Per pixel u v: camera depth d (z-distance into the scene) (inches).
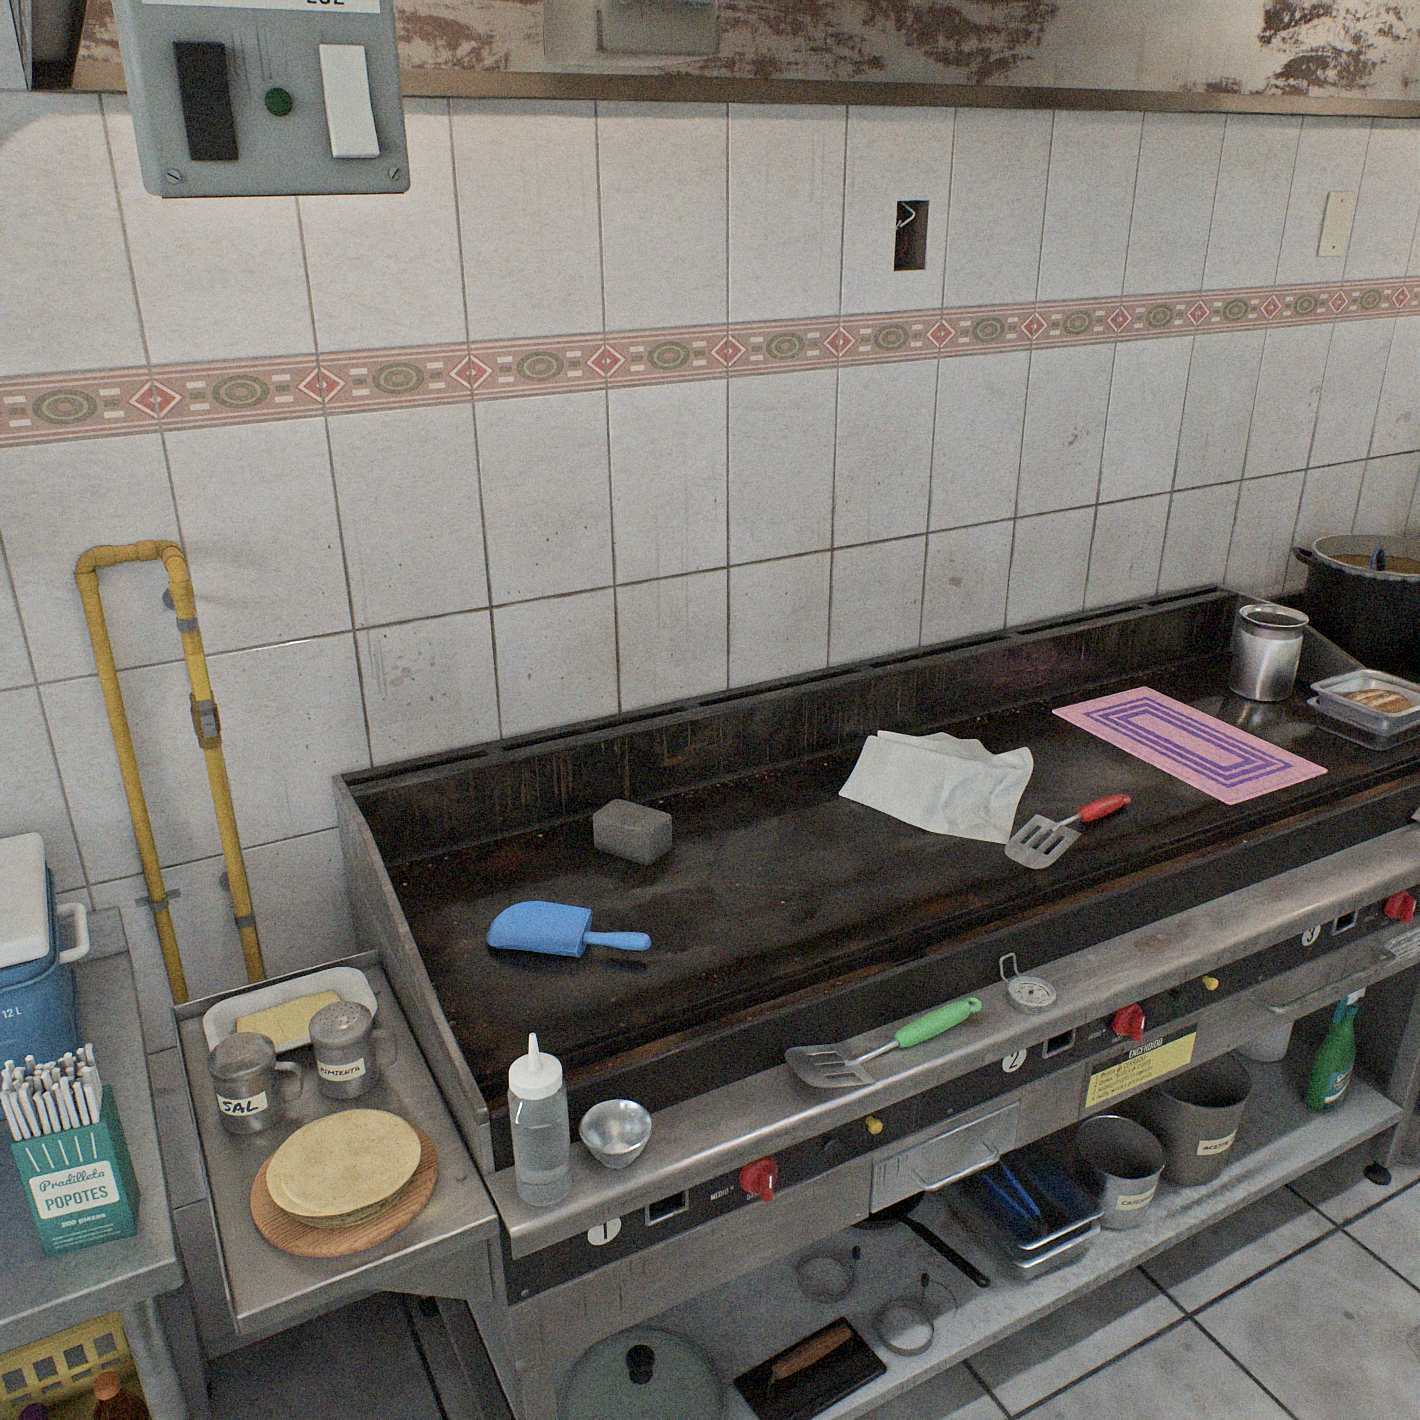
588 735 72.38
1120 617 90.53
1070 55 74.89
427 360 63.32
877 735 82.28
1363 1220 89.77
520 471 67.94
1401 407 103.44
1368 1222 89.60
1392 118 90.56
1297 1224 89.51
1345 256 93.46
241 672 64.55
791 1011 56.12
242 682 64.77
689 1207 54.90
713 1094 55.21
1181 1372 78.59
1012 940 62.02
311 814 69.35
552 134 62.21
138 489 58.96
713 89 63.43
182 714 63.86
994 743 82.12
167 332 57.12
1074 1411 76.19
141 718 62.93
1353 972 76.71
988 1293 75.12
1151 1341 80.70
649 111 64.14
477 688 71.50
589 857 68.94
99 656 60.00
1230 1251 87.35
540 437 67.78
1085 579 92.55
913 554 83.60
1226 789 75.56
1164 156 81.56
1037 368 82.91
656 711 75.56
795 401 74.77
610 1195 49.97
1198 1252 87.30
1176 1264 86.36
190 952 68.86
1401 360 101.19
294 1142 50.14
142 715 62.90
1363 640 93.29
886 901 64.64
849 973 60.87
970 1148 63.40
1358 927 75.15
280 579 63.78
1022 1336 81.15
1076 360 84.32
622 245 66.06
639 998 57.25
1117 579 94.24
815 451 76.78
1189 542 96.68
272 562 63.26
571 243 64.70
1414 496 108.94
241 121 27.31
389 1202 48.66
